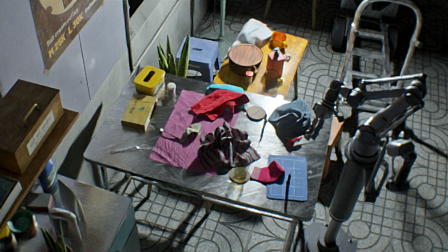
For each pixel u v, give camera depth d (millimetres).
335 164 3285
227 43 4078
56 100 1801
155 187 3159
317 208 3043
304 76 3890
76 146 2608
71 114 1876
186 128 2515
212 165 2348
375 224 2949
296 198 2218
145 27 3155
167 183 2295
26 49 1972
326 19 4418
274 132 2499
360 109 3640
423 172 3221
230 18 4410
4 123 1683
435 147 3373
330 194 3116
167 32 3580
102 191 2174
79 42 2384
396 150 1511
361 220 2973
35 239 1995
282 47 3315
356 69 3952
